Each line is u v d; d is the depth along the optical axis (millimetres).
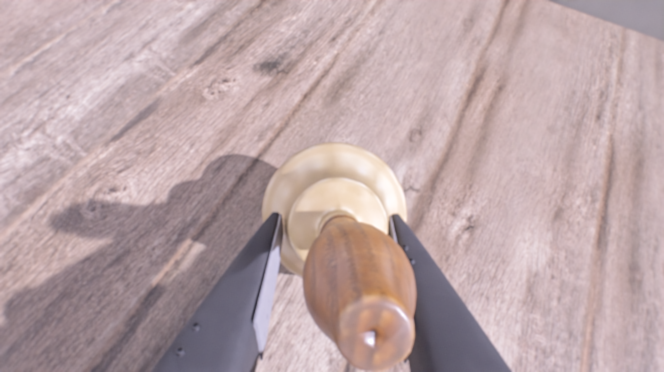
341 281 68
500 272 261
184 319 227
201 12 376
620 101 363
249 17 378
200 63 339
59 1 365
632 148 332
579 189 304
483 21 410
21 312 221
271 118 314
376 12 401
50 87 310
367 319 60
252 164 289
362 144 308
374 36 380
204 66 338
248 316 131
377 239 80
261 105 320
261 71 341
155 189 270
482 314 245
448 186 294
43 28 344
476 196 292
